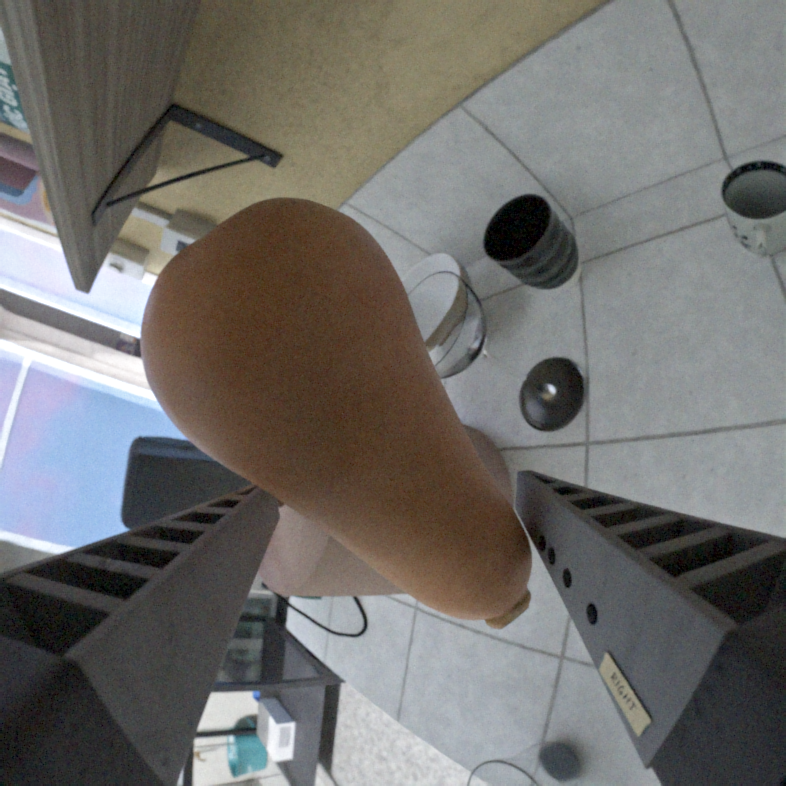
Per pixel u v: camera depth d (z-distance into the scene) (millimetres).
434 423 72
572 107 252
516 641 296
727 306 232
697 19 143
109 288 776
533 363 389
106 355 1707
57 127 122
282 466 64
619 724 192
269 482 69
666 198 294
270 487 70
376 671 418
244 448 64
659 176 293
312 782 1182
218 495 1232
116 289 780
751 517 182
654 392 274
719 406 224
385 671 407
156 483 1062
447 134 313
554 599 286
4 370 1265
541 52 209
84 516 1475
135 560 51
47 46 82
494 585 70
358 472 64
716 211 248
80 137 150
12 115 140
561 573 66
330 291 62
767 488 179
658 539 54
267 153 357
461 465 73
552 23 189
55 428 1437
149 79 194
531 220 358
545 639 276
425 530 67
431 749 1067
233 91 276
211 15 194
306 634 576
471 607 70
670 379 264
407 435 68
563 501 71
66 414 1488
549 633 275
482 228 444
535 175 343
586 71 214
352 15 205
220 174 394
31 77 90
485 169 350
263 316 57
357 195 415
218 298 56
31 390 1363
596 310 341
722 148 232
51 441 1413
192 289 57
